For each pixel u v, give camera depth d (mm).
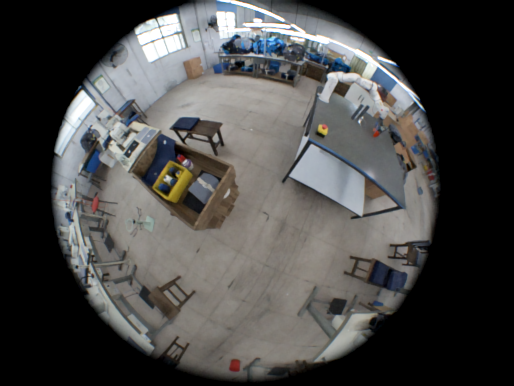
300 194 1411
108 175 1683
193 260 1169
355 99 1542
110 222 1301
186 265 1143
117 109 1621
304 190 1428
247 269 1133
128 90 1543
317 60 2160
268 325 833
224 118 1942
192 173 862
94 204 965
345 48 3028
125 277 858
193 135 1824
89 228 874
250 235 1268
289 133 1770
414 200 1179
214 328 817
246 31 2953
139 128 975
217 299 995
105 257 1045
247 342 719
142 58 1235
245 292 1030
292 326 795
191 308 925
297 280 1050
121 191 1514
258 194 1429
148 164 895
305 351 536
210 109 2084
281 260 1153
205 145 1724
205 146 1717
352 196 1139
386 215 1195
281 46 1627
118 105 1582
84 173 1333
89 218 1007
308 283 1021
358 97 1440
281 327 805
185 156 923
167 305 610
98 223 1235
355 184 1192
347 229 1210
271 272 1109
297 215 1324
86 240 554
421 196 1167
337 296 886
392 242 1000
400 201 484
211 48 2672
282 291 1014
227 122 1895
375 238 1098
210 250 1215
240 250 1212
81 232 534
